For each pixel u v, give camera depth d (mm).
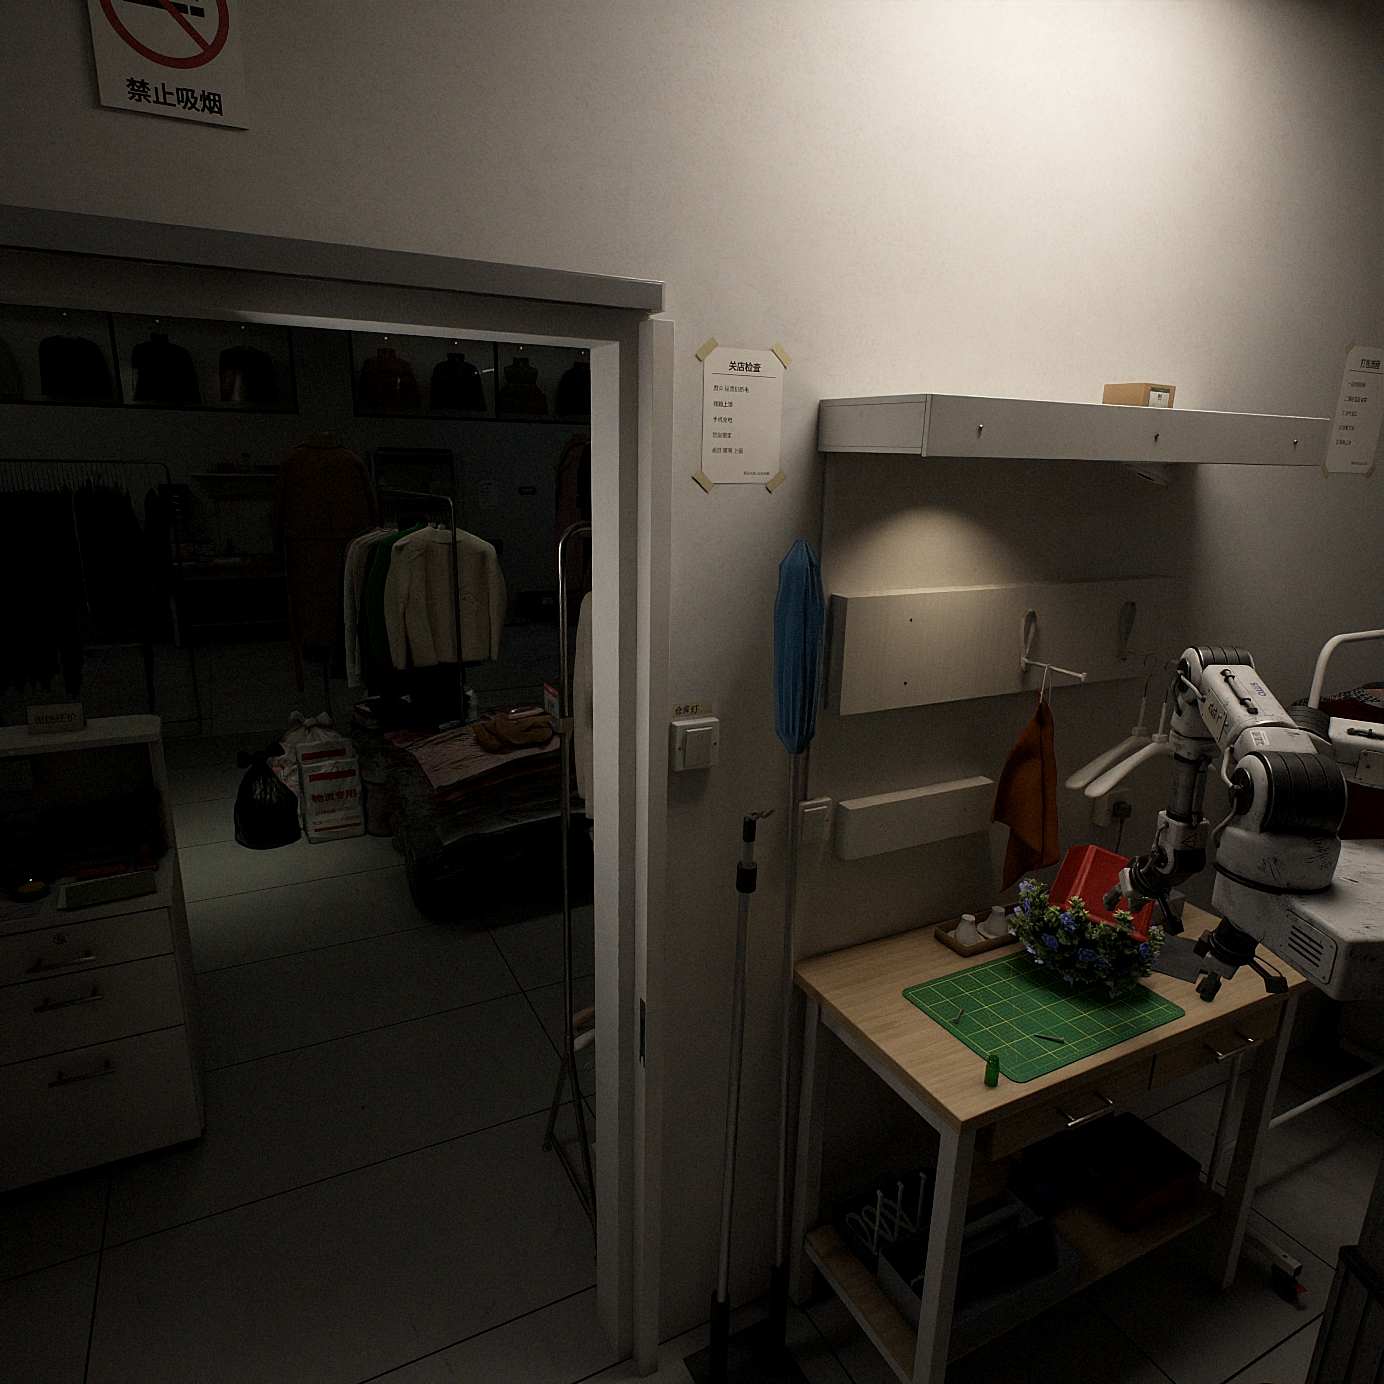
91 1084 2253
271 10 1076
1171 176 1791
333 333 8716
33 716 2369
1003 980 1797
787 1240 2057
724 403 1470
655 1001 1645
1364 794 2112
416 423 9260
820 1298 2063
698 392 1446
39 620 5372
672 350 1353
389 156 1169
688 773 1618
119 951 2206
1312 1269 2170
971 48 1517
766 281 1452
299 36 1094
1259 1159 2005
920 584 1756
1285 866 1098
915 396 1342
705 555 1524
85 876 2289
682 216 1363
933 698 1779
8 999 2121
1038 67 1586
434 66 1167
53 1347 1908
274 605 9074
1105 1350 1960
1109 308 1802
